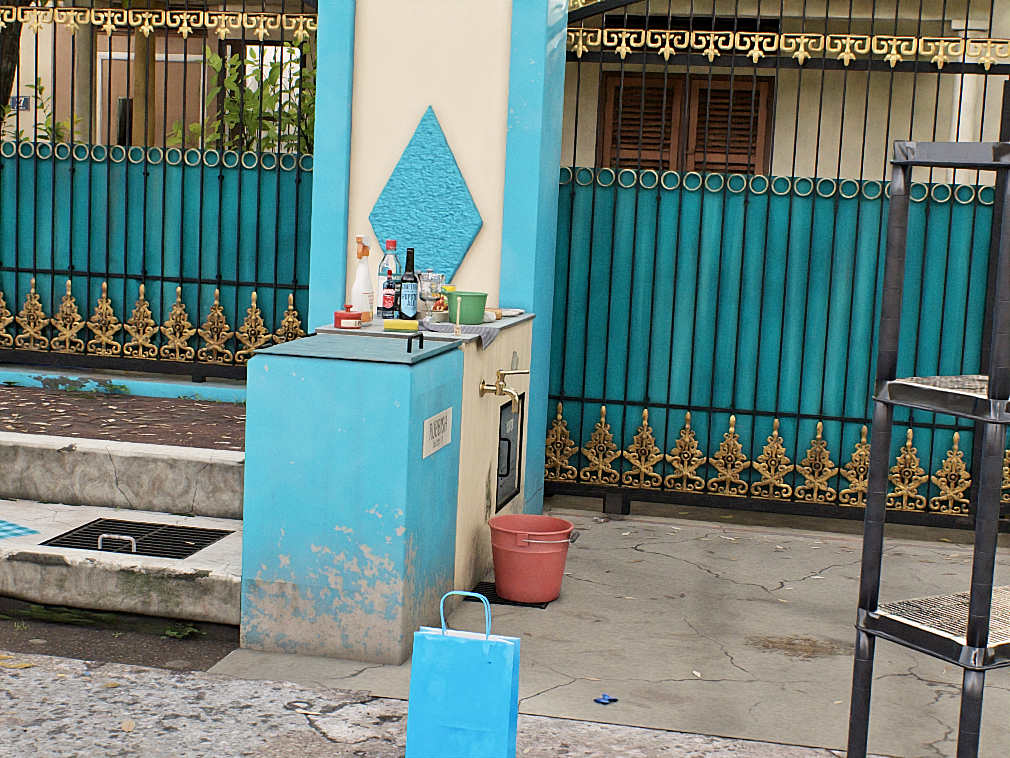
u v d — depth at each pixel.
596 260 5.882
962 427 5.664
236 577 4.115
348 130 5.552
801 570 5.289
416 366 4.021
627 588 4.942
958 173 9.195
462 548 4.651
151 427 5.207
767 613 4.721
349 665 4.027
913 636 2.798
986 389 2.783
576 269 5.899
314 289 5.628
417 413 4.028
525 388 5.435
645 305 5.863
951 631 2.776
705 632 4.486
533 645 4.279
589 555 5.360
